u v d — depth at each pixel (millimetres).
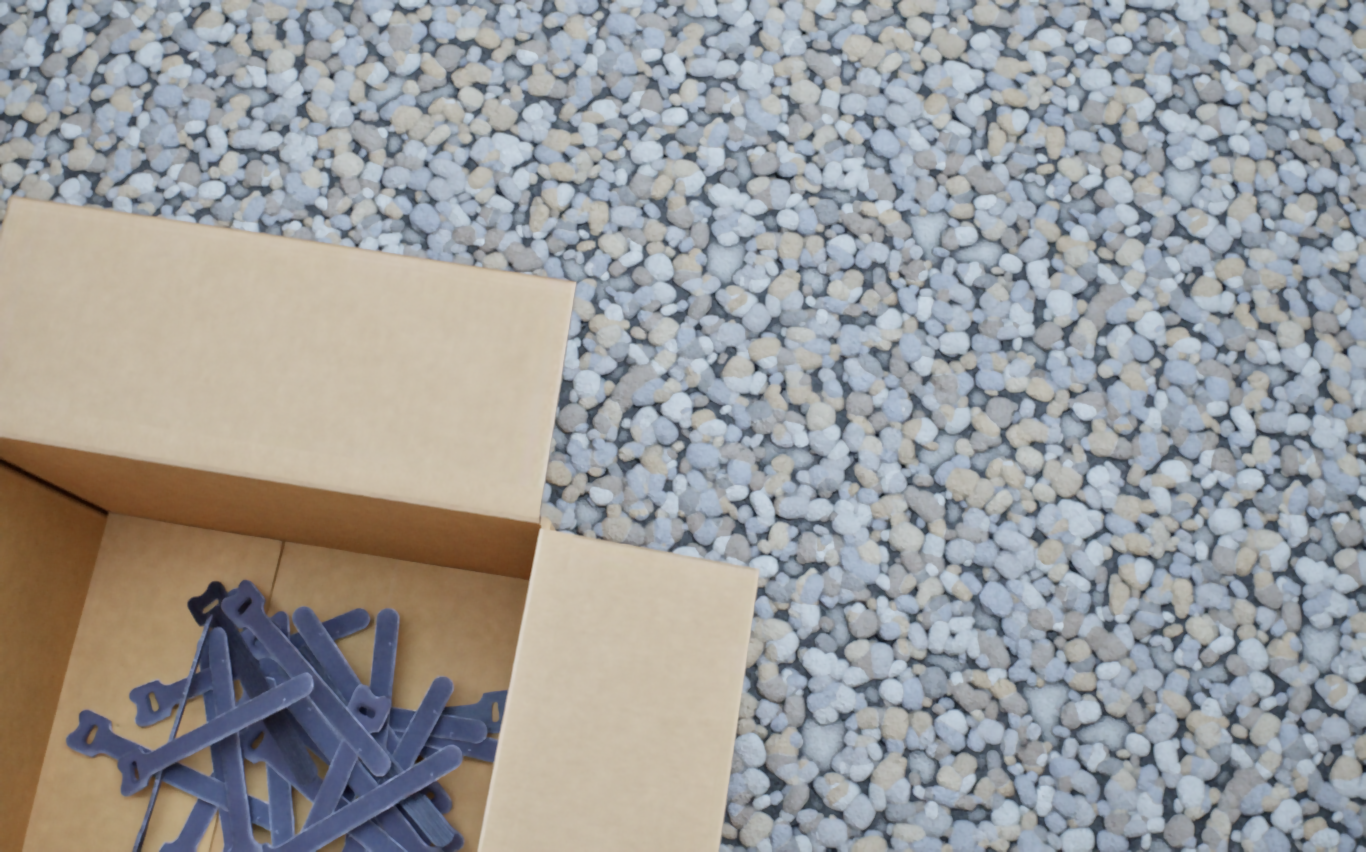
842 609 830
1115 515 848
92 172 908
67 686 806
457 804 789
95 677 808
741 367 873
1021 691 817
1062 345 878
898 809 798
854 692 817
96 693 805
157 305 642
